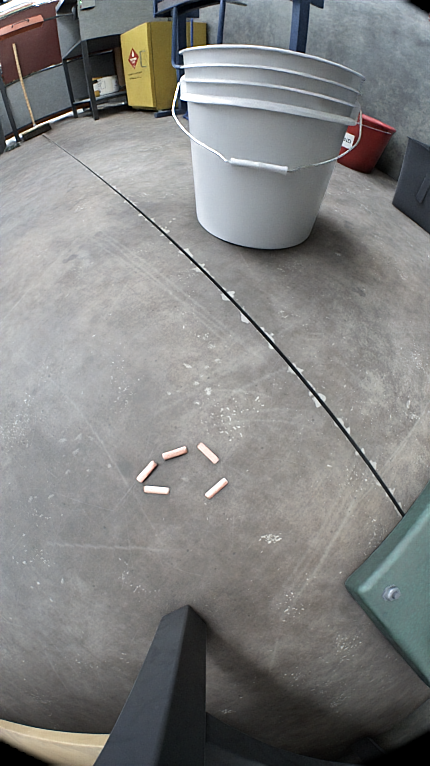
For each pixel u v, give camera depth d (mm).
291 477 293
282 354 368
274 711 126
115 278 431
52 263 461
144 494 285
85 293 418
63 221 535
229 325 385
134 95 1162
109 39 716
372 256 474
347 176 691
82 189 617
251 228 418
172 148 754
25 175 792
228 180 344
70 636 188
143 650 191
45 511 268
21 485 280
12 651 148
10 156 1161
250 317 392
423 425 313
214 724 53
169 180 606
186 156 703
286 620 211
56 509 270
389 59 271
